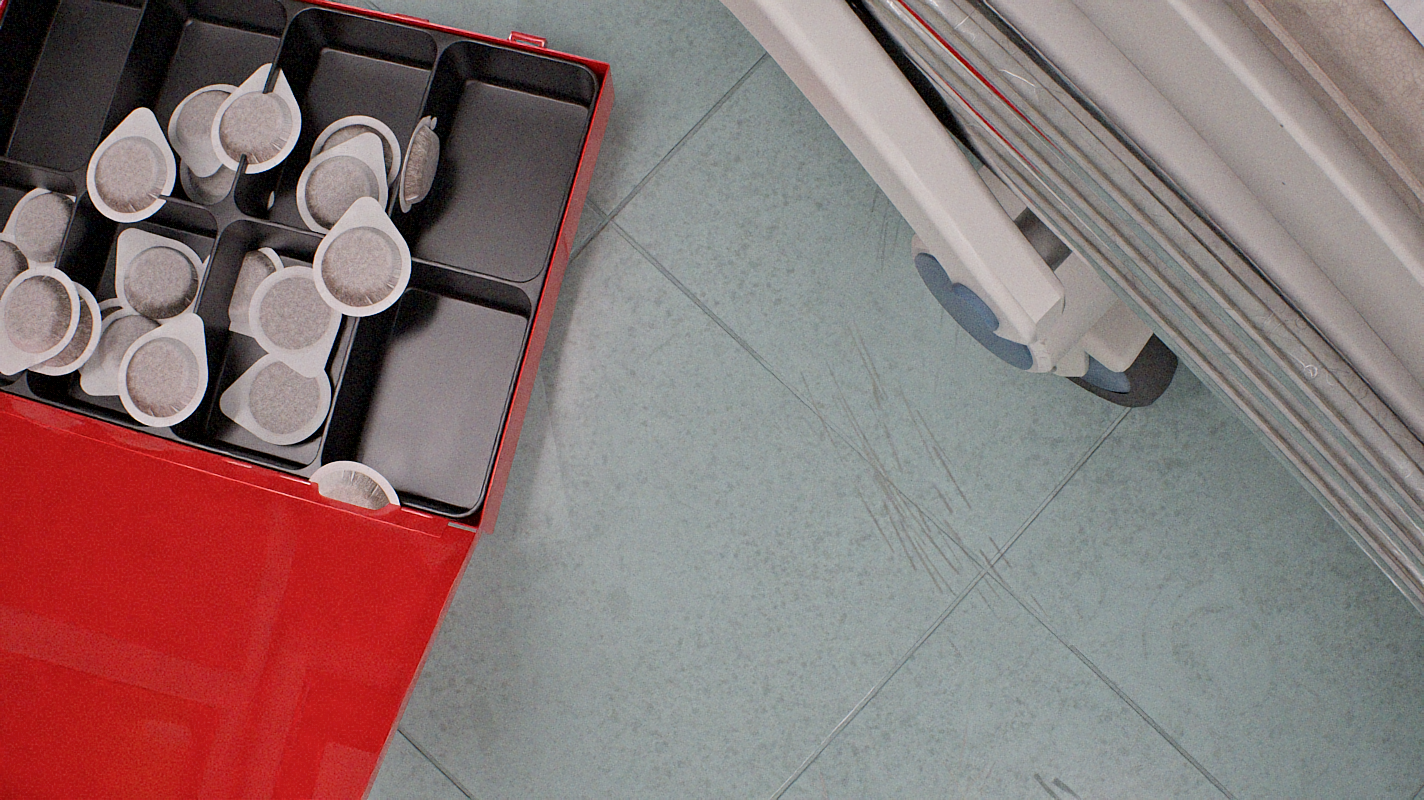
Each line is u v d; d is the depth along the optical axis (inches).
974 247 20.26
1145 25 16.17
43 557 30.88
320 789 27.99
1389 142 14.09
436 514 36.64
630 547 36.97
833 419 37.25
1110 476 37.10
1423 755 36.42
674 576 36.90
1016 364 28.64
